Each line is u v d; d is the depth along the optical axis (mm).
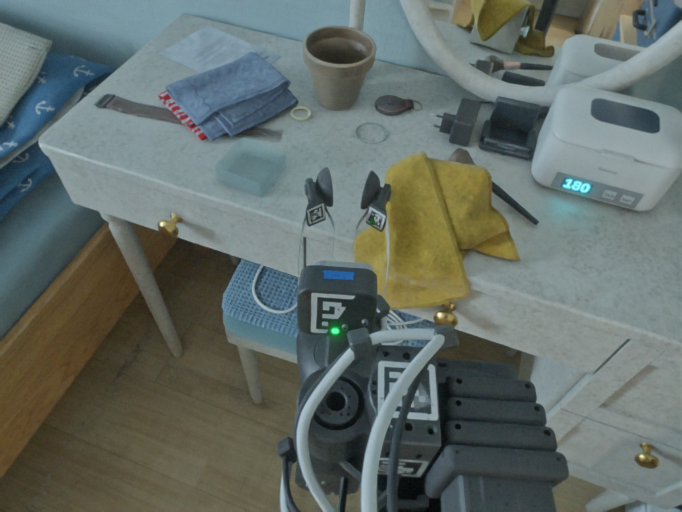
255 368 1138
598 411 776
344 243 677
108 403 1290
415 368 246
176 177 726
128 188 769
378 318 402
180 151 760
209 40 947
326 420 272
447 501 260
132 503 1153
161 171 732
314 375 289
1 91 1009
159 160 746
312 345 382
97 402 1291
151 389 1318
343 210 702
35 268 941
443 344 272
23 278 921
